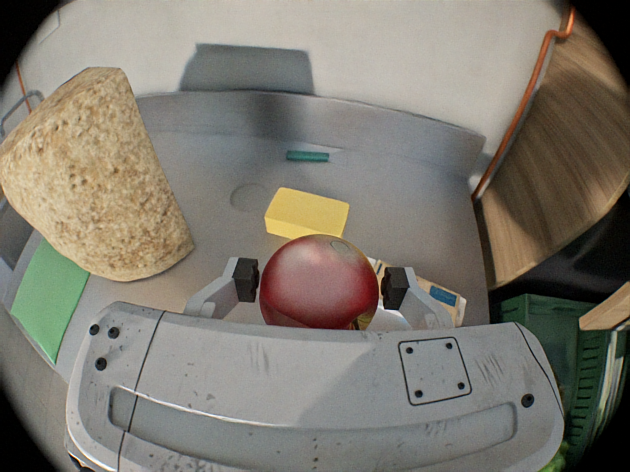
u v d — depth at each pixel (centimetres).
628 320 16.4
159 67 47.6
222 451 5.6
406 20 33.4
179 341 8.3
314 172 52.9
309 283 12.3
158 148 57.4
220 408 6.6
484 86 38.8
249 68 47.4
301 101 49.9
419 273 40.8
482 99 41.2
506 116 41.9
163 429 5.8
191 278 38.4
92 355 6.9
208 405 6.6
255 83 50.3
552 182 32.1
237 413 6.5
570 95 23.8
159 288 36.9
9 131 65.9
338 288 12.3
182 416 6.3
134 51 43.0
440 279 40.2
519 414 5.9
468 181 58.8
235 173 52.0
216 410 6.5
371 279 13.6
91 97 14.7
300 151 54.8
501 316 45.2
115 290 35.8
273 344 8.7
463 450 5.5
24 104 51.7
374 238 44.3
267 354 8.3
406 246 43.6
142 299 35.6
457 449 5.6
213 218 45.2
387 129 51.1
